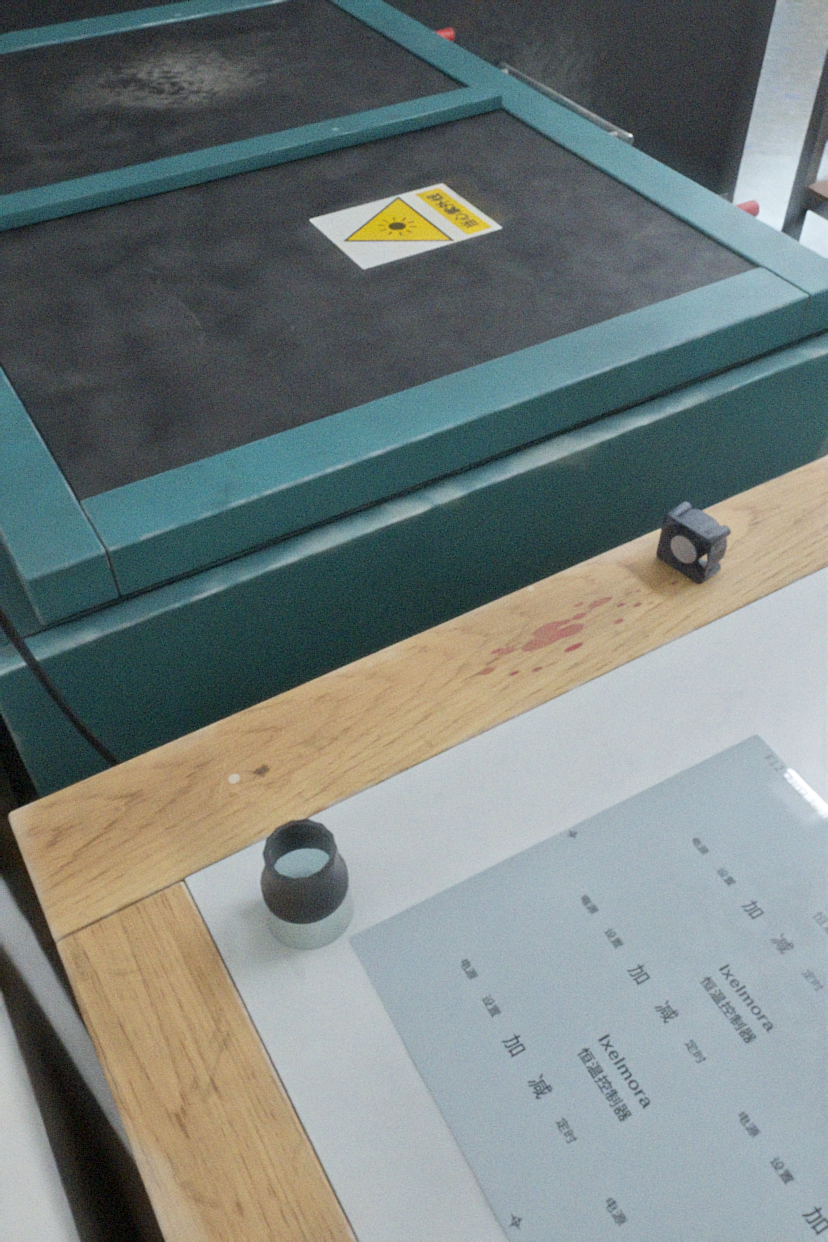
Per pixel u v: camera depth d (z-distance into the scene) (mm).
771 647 684
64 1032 824
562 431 877
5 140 1160
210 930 551
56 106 1223
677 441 925
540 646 684
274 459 772
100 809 602
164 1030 515
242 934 550
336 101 1232
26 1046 579
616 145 1137
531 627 697
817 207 2641
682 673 669
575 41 1965
